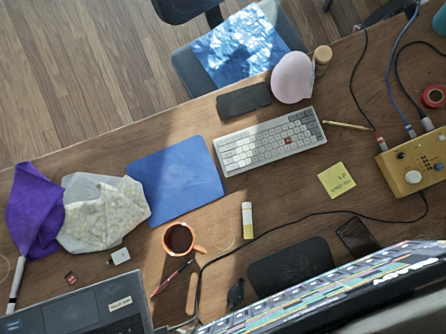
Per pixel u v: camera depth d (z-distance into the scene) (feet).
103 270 3.508
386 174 3.533
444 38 3.828
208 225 3.562
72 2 6.586
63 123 6.266
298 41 4.818
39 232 3.505
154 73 6.393
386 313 3.390
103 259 3.523
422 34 3.838
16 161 6.173
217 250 3.526
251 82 3.782
